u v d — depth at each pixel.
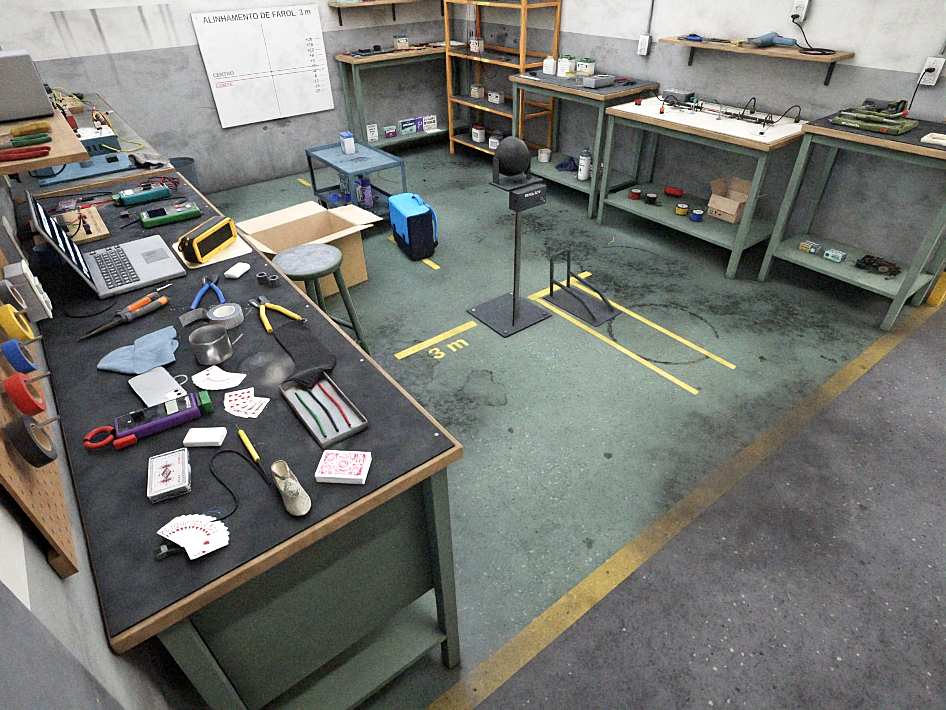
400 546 1.203
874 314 2.978
